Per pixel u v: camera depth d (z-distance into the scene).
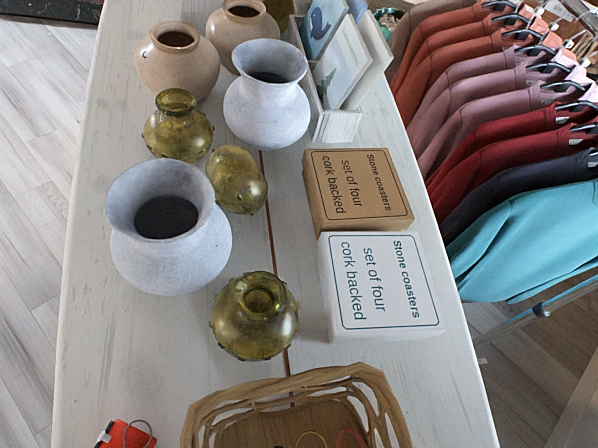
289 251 0.484
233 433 0.362
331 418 0.381
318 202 0.475
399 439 0.335
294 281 0.463
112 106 0.575
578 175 0.838
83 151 0.523
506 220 0.852
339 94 0.548
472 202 0.879
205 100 0.612
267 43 0.495
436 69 1.077
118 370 0.383
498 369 1.738
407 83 1.118
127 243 0.358
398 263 0.443
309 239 0.498
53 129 2.115
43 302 1.610
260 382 0.342
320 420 0.379
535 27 1.093
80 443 0.346
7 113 2.129
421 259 0.450
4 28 2.506
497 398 1.667
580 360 1.821
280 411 0.372
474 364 0.440
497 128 0.880
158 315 0.418
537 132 0.910
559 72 0.988
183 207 0.444
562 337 1.873
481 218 0.844
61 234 1.787
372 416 0.365
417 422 0.397
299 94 0.512
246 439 0.361
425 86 1.118
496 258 1.059
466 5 1.151
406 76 1.169
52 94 2.254
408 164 0.600
